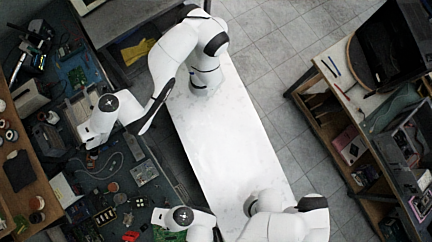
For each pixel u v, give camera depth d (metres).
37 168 0.946
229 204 1.487
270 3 2.491
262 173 1.523
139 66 2.070
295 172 2.219
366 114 1.518
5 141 0.956
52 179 1.261
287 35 2.436
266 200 1.129
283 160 2.233
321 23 2.480
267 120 2.287
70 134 1.429
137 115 0.928
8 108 0.981
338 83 1.544
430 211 1.423
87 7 1.461
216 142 1.544
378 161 1.481
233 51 2.383
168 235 1.355
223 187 1.502
